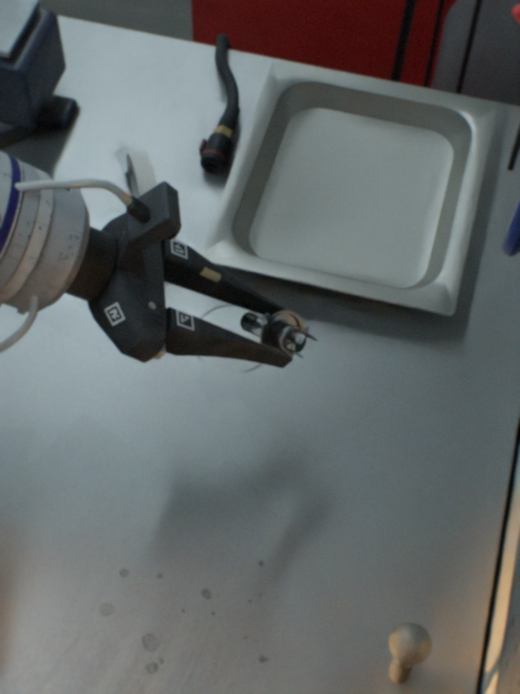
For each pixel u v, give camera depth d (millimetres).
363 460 960
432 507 937
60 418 978
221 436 971
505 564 893
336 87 1176
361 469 956
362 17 1751
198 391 996
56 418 978
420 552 914
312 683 853
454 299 1020
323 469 955
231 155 1155
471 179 1102
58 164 1143
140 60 1231
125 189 1126
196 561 906
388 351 1023
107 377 1002
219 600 889
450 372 1012
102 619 878
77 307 1044
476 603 891
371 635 875
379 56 1805
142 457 958
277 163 1143
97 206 1113
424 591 896
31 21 1111
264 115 1146
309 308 1049
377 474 953
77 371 1005
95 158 1149
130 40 1248
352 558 910
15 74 1077
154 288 811
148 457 958
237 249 1048
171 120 1181
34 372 1004
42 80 1123
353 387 1001
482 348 1027
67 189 769
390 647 797
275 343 891
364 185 1130
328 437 972
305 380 1004
